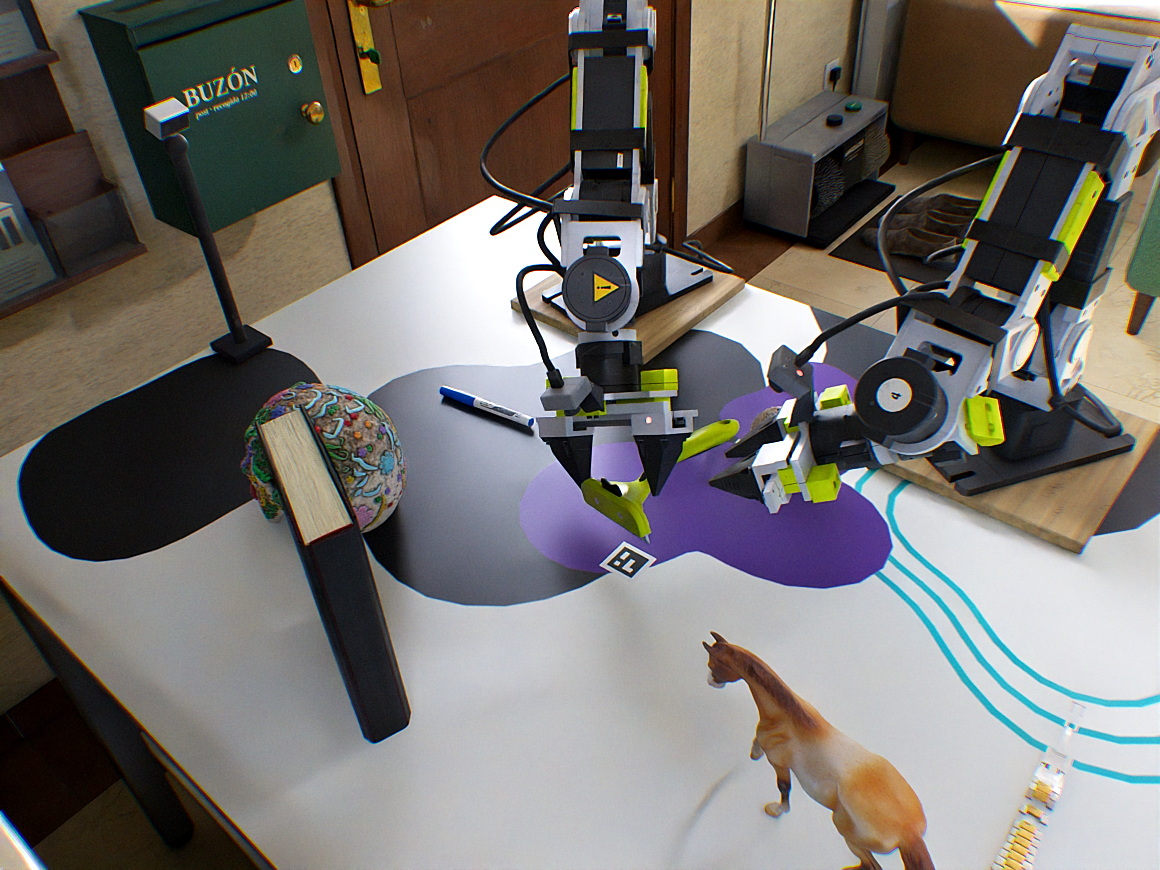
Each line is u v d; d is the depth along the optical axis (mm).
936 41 3033
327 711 852
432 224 2092
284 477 733
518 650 891
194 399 1230
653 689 848
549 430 1004
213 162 1481
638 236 899
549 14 2108
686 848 736
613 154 947
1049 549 944
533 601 935
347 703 858
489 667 878
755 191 2985
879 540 968
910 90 3171
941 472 1011
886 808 622
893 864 716
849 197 3134
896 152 3466
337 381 1241
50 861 1586
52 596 981
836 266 2884
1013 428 986
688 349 1246
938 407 725
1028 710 809
